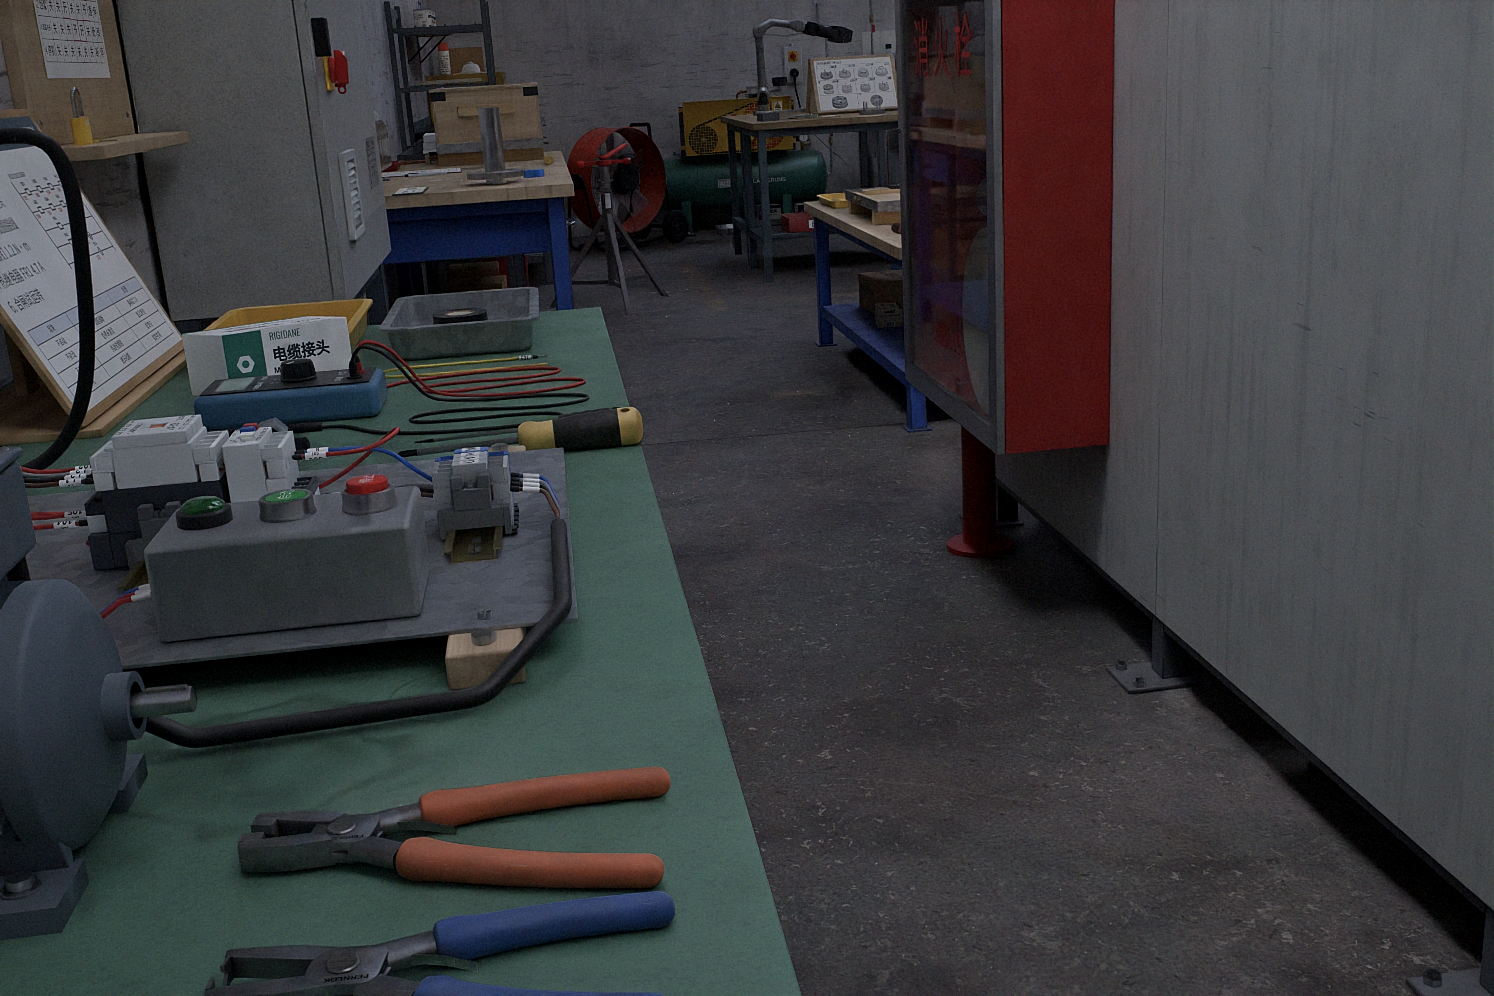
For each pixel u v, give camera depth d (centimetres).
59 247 156.4
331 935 55.3
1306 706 208.3
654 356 581.2
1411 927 186.8
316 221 239.4
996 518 354.2
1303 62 192.4
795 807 225.7
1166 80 234.5
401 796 65.6
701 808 63.0
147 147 204.9
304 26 231.3
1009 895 199.0
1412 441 175.9
